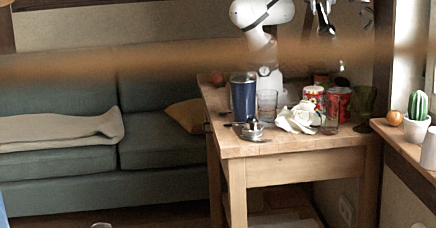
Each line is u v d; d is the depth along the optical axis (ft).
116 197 9.222
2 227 5.427
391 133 5.597
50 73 0.208
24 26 10.433
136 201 9.331
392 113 5.728
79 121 9.827
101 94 10.273
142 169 9.338
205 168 9.419
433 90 5.569
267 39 6.886
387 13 5.716
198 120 9.266
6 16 10.269
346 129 6.214
